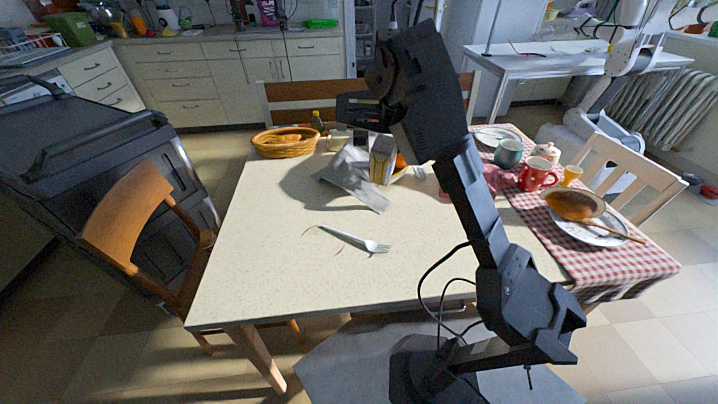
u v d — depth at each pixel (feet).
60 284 4.920
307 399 3.565
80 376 3.803
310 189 2.976
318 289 2.056
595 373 3.745
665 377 3.698
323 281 2.108
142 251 3.711
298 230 2.517
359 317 2.404
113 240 2.434
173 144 3.661
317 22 7.928
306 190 2.964
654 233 5.643
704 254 5.225
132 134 3.466
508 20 7.682
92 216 2.323
